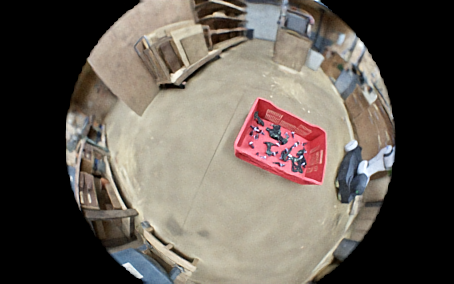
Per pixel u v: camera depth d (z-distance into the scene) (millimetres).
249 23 1990
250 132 656
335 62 700
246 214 492
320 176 362
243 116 773
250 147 653
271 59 1307
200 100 892
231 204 528
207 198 551
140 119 925
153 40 416
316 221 357
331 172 501
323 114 742
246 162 630
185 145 711
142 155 707
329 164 534
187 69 875
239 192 557
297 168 558
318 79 1084
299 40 588
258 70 1086
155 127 822
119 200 371
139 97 798
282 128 691
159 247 261
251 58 1305
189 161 658
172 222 466
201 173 621
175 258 231
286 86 925
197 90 970
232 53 1479
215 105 844
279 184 549
